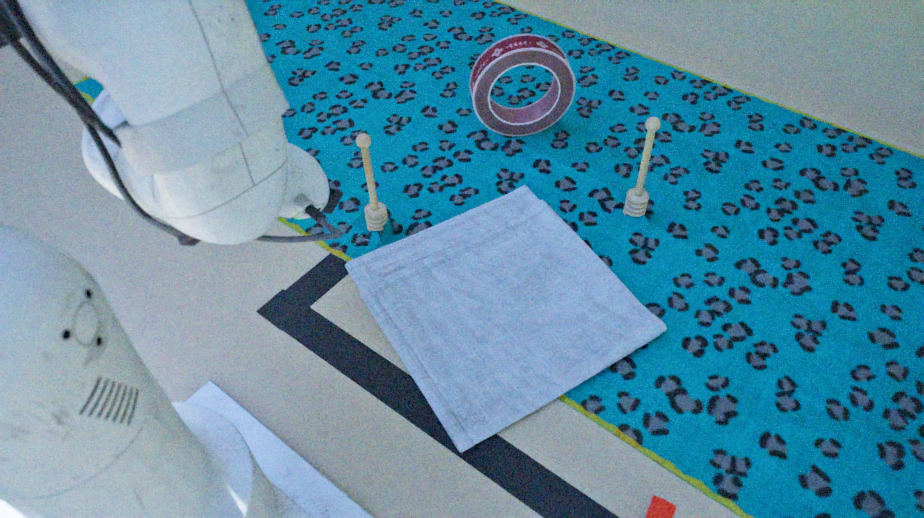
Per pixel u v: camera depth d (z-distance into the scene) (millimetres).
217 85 327
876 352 540
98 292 274
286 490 466
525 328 557
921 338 547
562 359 536
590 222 641
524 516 461
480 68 671
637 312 562
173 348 557
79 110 322
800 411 507
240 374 540
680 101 761
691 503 465
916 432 494
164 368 545
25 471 269
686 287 587
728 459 484
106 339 274
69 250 632
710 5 840
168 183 349
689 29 878
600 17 956
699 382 525
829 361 535
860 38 750
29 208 670
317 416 514
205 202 359
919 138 771
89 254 628
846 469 477
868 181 670
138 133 329
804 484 471
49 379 248
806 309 569
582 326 557
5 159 721
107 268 616
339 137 732
